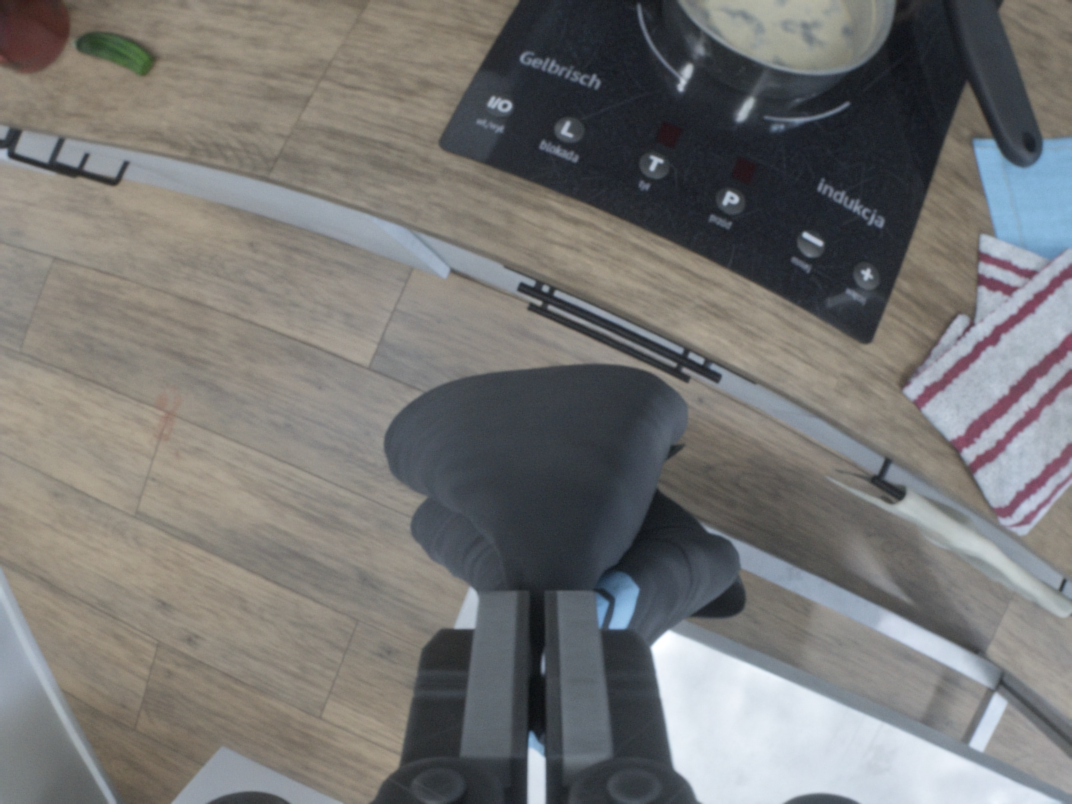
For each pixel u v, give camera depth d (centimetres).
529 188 47.5
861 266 46.3
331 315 136.4
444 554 22.5
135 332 138.9
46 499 148.6
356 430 141.4
